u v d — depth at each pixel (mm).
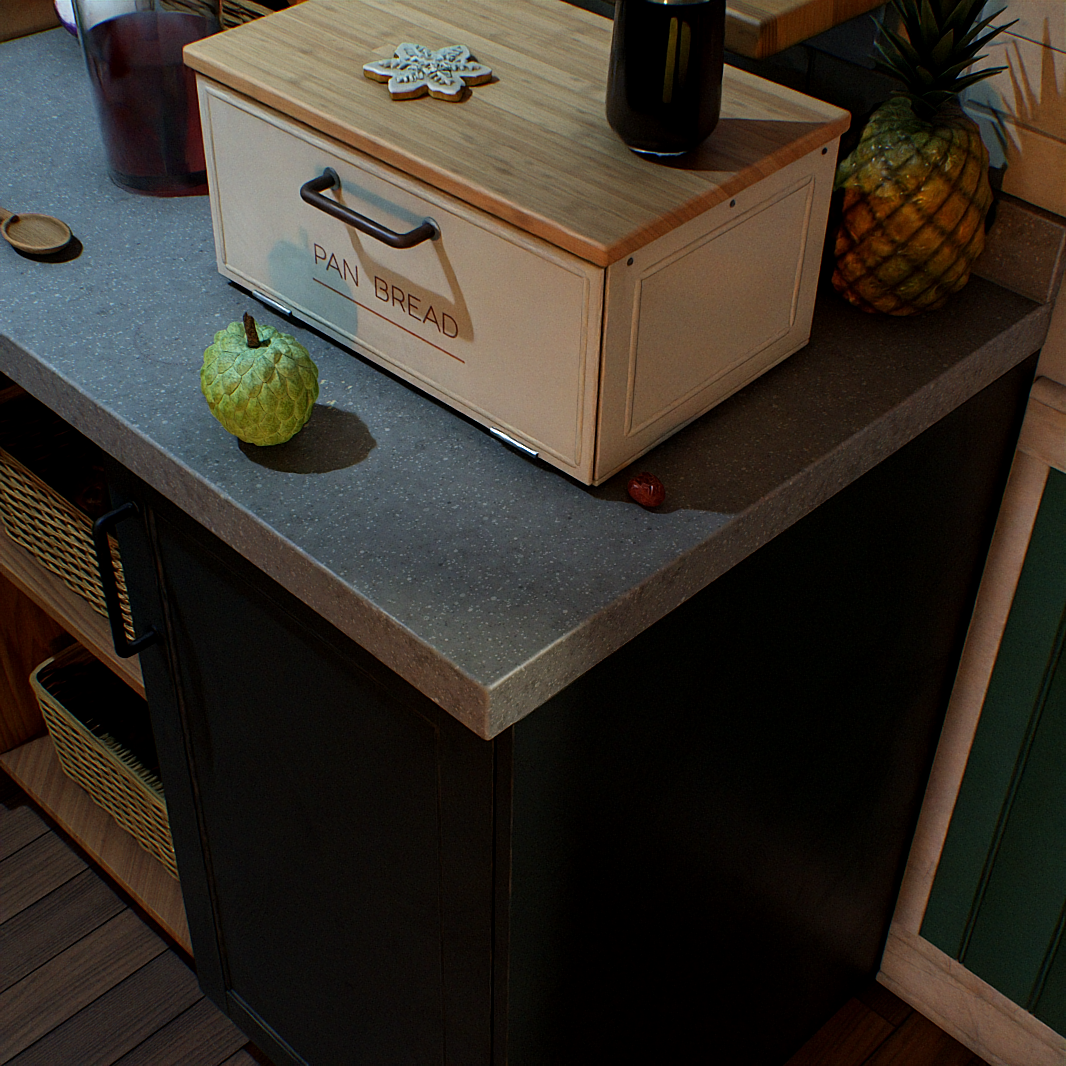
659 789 1256
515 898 1167
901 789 1685
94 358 1261
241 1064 1840
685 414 1188
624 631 1090
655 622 1122
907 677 1537
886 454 1258
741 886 1484
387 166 1123
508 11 1275
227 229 1298
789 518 1189
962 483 1404
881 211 1253
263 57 1203
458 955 1266
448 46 1204
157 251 1382
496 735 1075
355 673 1183
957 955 1827
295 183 1206
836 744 1486
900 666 1510
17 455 1628
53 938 1962
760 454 1185
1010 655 1563
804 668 1348
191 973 1929
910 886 1821
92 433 1250
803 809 1505
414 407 1221
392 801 1235
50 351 1267
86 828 1939
